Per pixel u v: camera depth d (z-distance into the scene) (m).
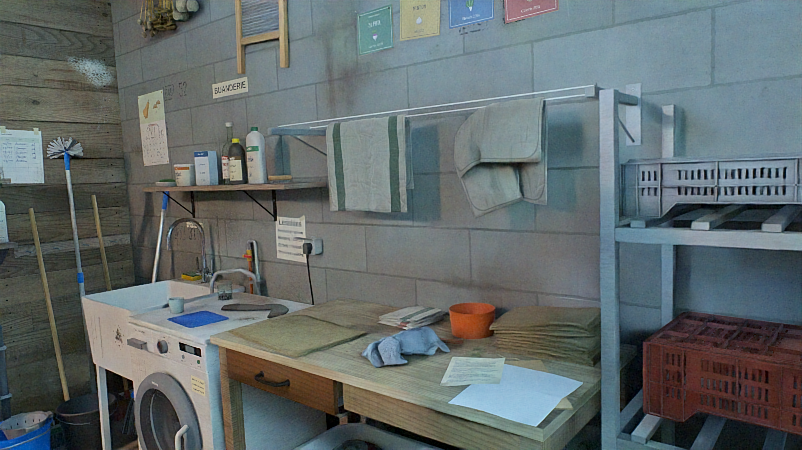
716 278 1.469
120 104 3.506
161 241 3.199
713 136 1.441
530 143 1.588
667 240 1.052
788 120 1.337
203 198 3.005
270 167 2.613
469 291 1.970
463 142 1.731
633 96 1.514
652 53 1.514
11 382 3.098
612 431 1.156
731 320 1.344
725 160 1.021
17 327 3.114
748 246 0.969
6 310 3.072
